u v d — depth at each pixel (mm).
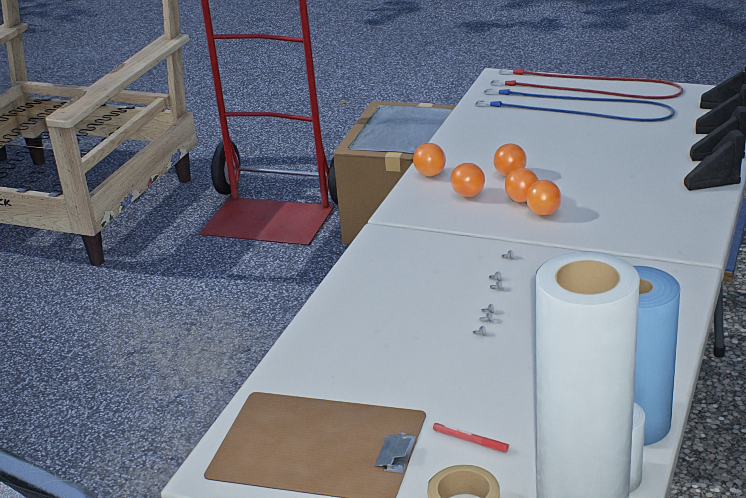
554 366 1517
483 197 2645
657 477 1824
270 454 1936
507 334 2183
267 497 1852
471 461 1889
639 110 2977
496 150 2711
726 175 2592
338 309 2298
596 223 2508
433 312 2264
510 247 2450
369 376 2104
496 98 3108
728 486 2848
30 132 4579
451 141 2905
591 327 1462
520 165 2681
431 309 2273
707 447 2975
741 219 3660
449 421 1979
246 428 1999
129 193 4037
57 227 3913
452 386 2061
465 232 2518
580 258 1540
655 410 1857
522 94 3103
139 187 4091
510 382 2058
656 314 1761
